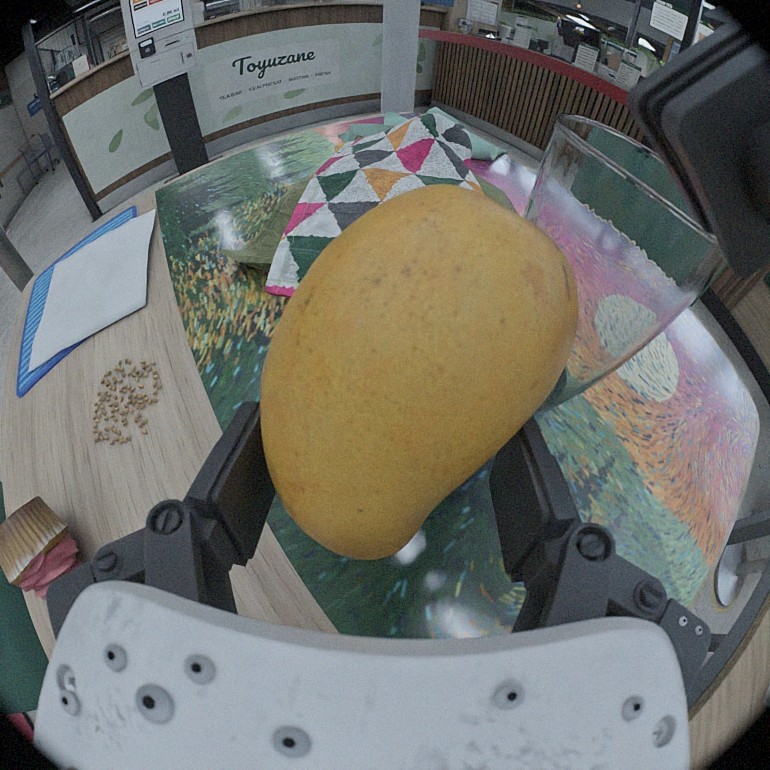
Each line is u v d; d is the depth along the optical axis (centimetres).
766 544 64.3
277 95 177.3
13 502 12.9
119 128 121.7
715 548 13.4
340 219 21.2
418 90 230.7
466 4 142.6
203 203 28.7
